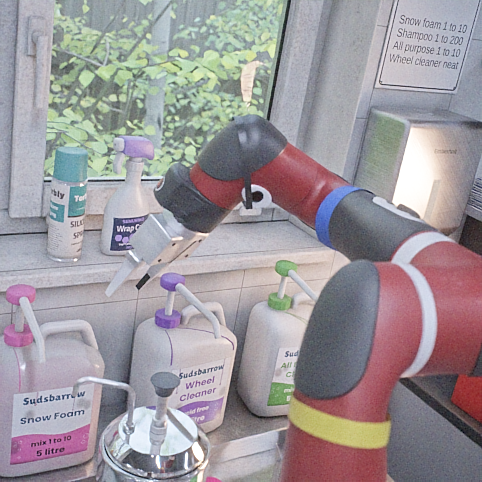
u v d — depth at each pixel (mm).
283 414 1527
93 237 1439
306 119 1646
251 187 929
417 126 1435
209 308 1371
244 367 1540
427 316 574
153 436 1082
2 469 1210
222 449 1414
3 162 1318
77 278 1281
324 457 564
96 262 1327
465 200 1608
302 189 955
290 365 1474
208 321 1394
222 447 1412
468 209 1706
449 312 584
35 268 1260
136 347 1353
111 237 1348
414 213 826
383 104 1536
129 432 1082
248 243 1550
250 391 1513
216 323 1190
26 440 1199
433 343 579
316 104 1618
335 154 1569
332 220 892
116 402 1483
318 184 963
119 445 1059
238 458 1450
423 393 1831
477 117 1711
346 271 594
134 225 1360
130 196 1337
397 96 1548
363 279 579
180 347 1299
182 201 948
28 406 1174
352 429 555
